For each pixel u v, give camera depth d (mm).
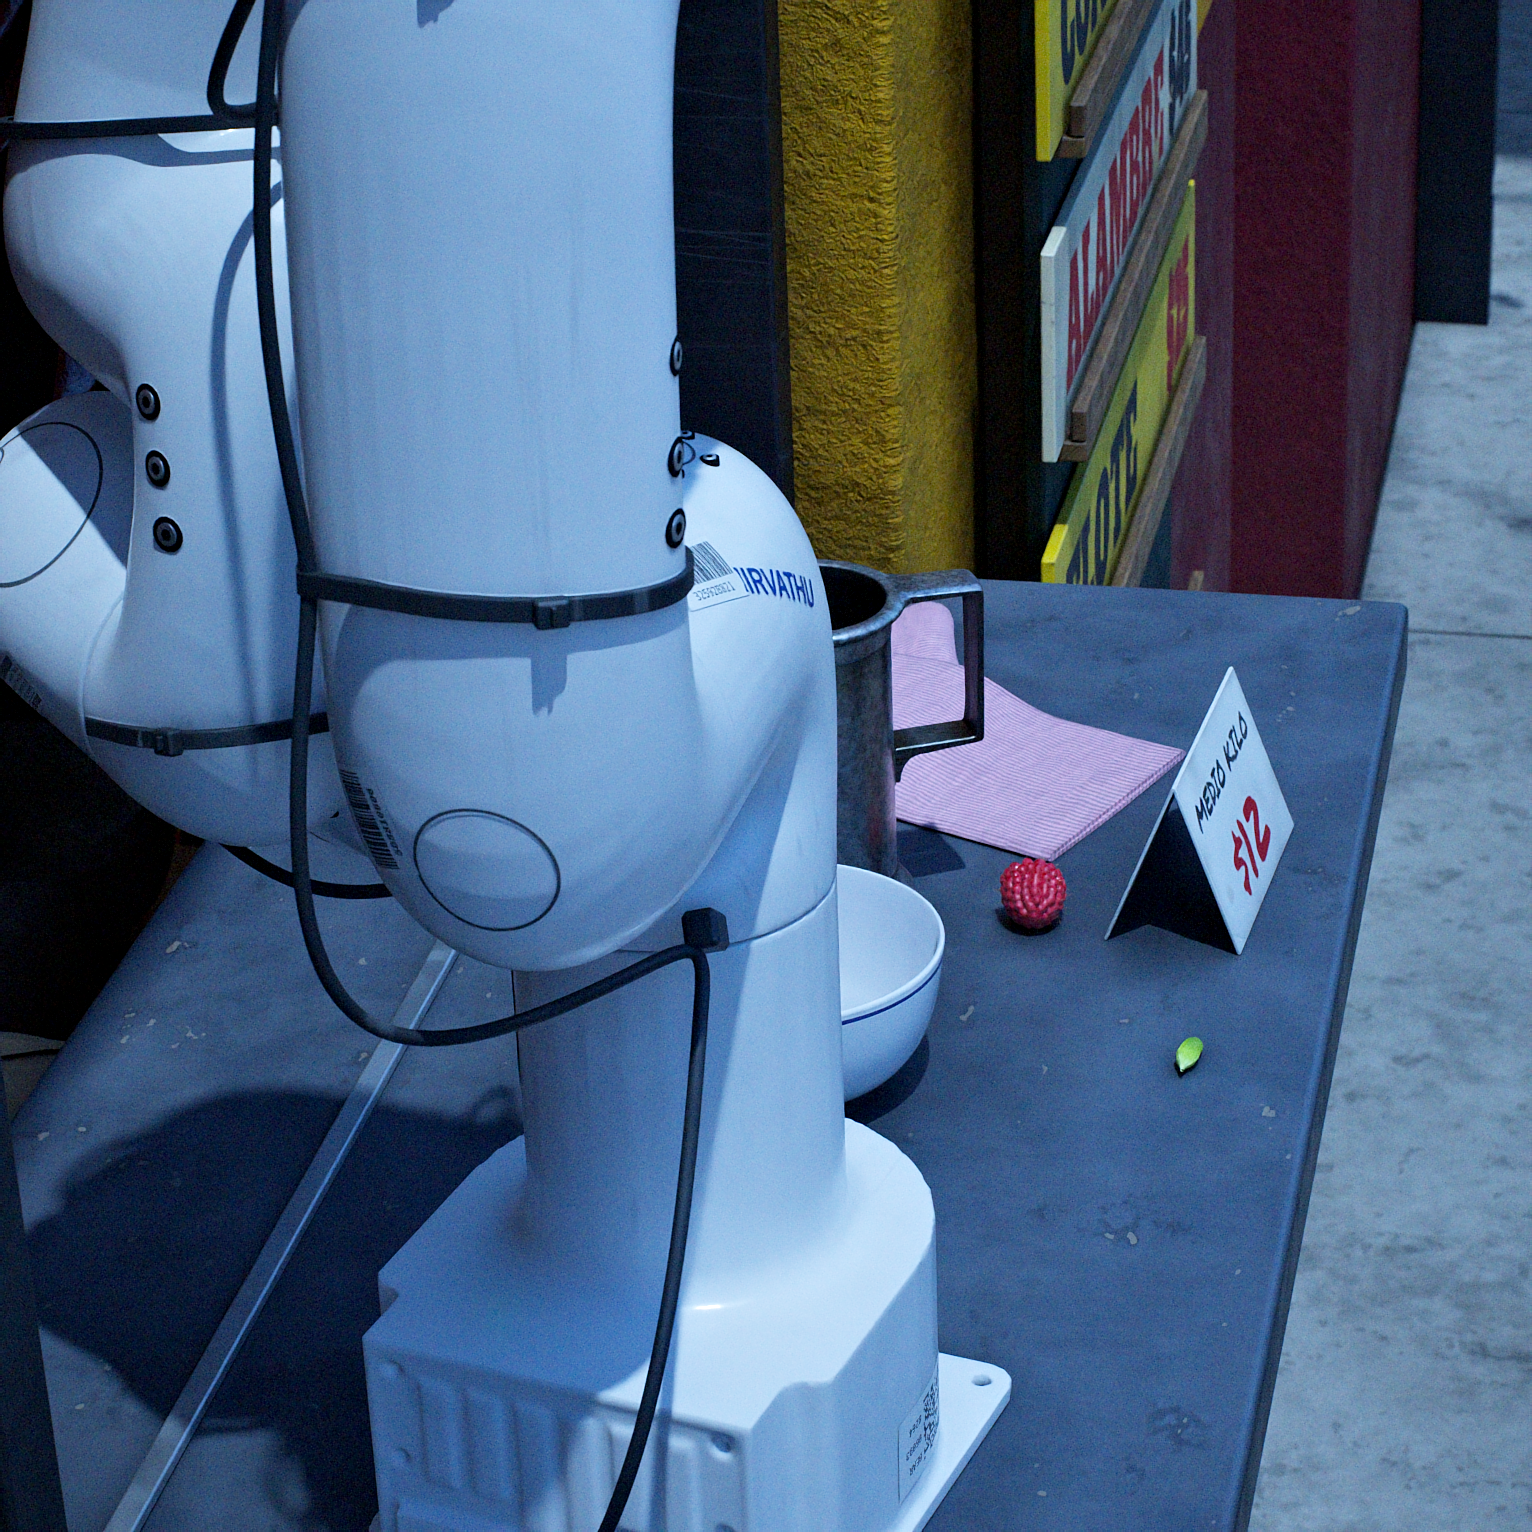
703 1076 969
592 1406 1020
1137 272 1859
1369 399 4072
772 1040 1025
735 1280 1048
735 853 1004
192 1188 1247
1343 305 3759
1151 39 1926
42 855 2287
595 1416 1021
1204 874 1398
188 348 932
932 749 1365
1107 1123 1263
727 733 927
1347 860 1403
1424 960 3429
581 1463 1028
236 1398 1151
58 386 1707
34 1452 925
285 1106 1287
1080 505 1784
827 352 1589
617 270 834
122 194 945
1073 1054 1299
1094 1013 1320
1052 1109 1271
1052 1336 1165
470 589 861
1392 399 4410
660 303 843
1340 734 1486
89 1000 2263
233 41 855
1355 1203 3113
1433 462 4338
